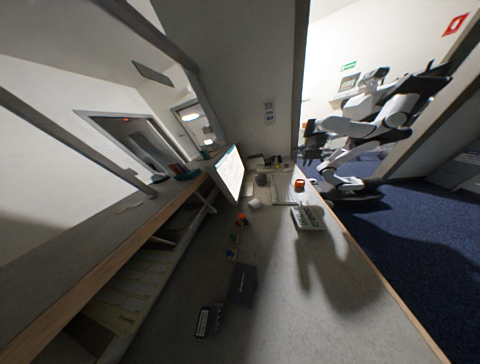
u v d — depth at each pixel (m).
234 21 0.617
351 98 0.699
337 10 1.430
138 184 0.342
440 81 0.406
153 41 0.483
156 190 0.414
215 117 1.007
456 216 0.847
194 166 0.621
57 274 0.172
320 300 0.269
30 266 0.205
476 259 0.639
